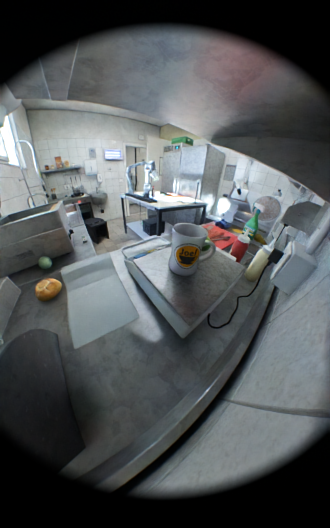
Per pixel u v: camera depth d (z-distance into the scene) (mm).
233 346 219
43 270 431
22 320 252
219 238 729
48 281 330
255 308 297
